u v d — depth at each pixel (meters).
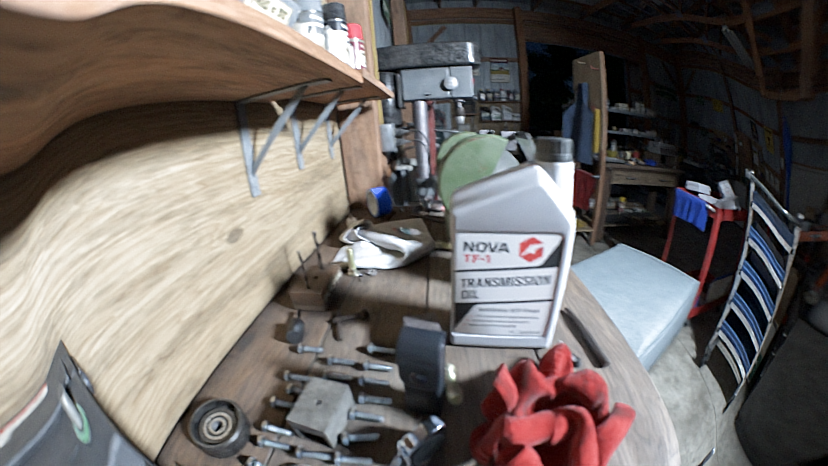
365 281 0.529
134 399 0.161
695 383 0.740
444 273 0.532
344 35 0.499
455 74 1.086
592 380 0.201
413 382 0.228
